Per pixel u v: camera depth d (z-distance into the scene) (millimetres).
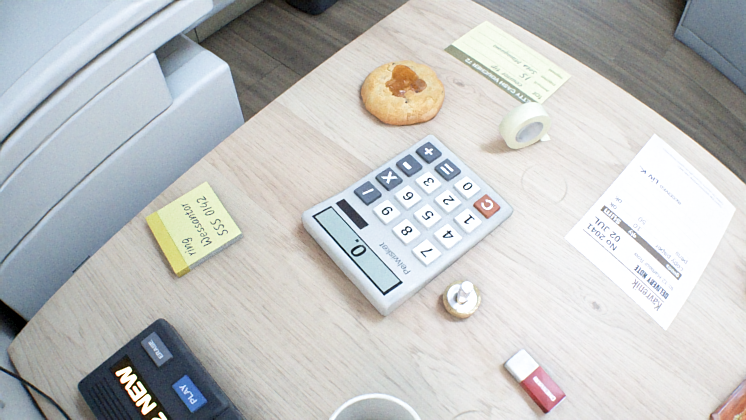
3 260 455
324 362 468
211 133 632
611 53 1731
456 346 476
